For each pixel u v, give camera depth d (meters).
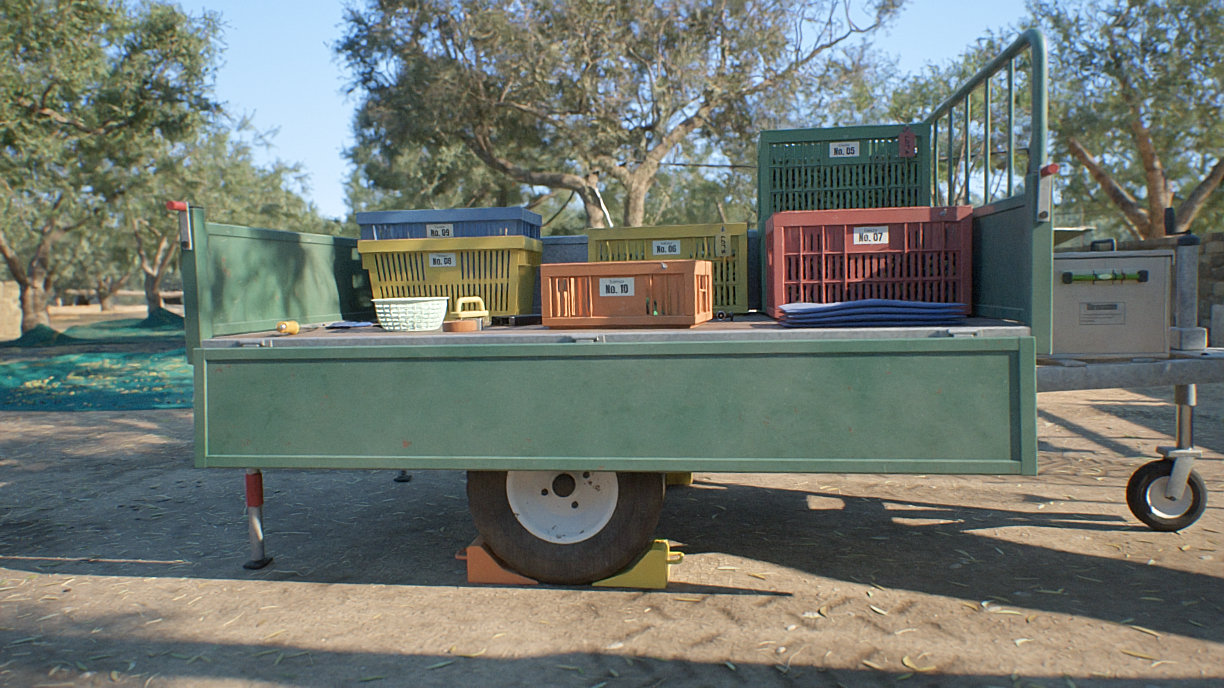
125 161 13.564
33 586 2.193
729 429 1.918
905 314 1.996
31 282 13.445
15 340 13.379
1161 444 3.626
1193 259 2.349
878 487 3.014
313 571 2.261
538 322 2.507
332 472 3.468
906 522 2.573
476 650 1.742
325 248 2.847
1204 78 11.693
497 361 2.000
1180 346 2.356
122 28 8.664
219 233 2.263
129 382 7.192
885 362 1.868
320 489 3.192
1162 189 11.219
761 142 2.725
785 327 2.072
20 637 1.869
